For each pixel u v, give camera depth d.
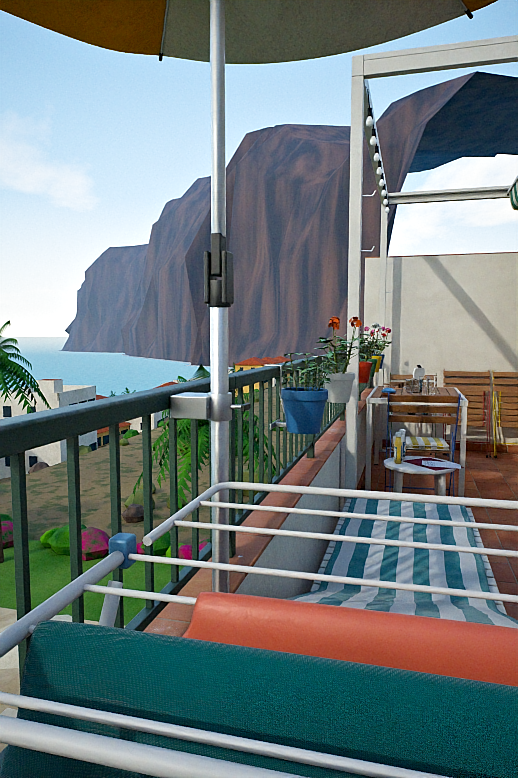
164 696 0.428
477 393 5.748
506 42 2.711
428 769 0.376
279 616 0.499
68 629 0.465
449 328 5.899
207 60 1.732
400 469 3.180
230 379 1.358
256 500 1.675
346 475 3.113
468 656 0.455
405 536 2.371
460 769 0.371
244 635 0.503
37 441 0.660
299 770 0.399
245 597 0.515
